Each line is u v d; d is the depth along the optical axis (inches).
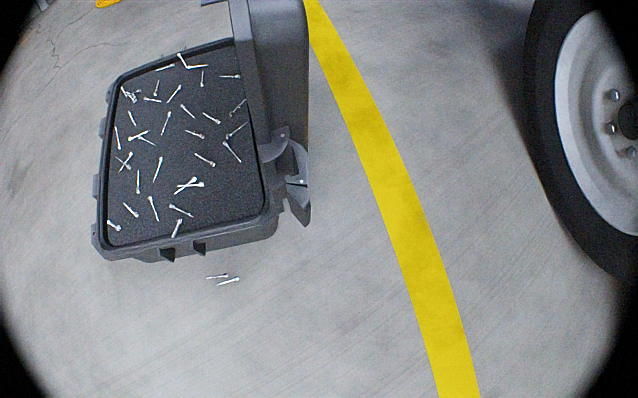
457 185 23.30
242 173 18.56
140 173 18.72
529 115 22.03
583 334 17.53
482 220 22.17
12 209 22.84
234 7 5.57
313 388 17.96
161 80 21.82
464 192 23.07
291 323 19.74
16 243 21.30
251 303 20.24
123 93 21.60
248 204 17.83
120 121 20.47
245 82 7.12
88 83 29.03
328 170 23.86
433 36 30.07
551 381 16.33
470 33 30.77
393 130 25.17
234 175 18.52
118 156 19.28
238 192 18.11
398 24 30.69
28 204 23.07
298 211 10.23
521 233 21.64
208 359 18.64
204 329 19.47
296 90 8.67
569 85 17.02
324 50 28.76
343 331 19.49
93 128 26.22
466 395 17.04
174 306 20.02
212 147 19.28
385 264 21.16
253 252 21.59
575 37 13.73
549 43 16.33
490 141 24.87
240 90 20.99
